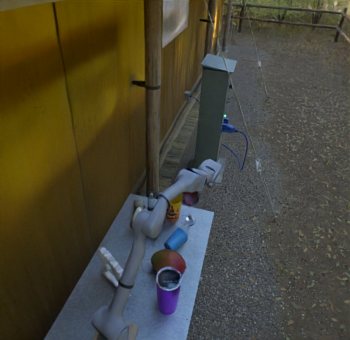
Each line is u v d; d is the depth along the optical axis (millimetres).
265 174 3099
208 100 2609
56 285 1646
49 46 1238
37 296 1486
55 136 1388
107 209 2183
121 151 2252
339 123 4128
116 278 1133
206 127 2752
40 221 1397
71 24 1358
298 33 8205
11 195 1180
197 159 2964
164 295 1031
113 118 1997
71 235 1708
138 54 2222
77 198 1698
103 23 1641
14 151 1153
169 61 3101
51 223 1488
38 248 1421
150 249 1345
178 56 3461
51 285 1596
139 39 2190
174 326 1074
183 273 1207
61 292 1714
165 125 3419
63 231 1613
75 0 1355
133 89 2252
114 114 2000
